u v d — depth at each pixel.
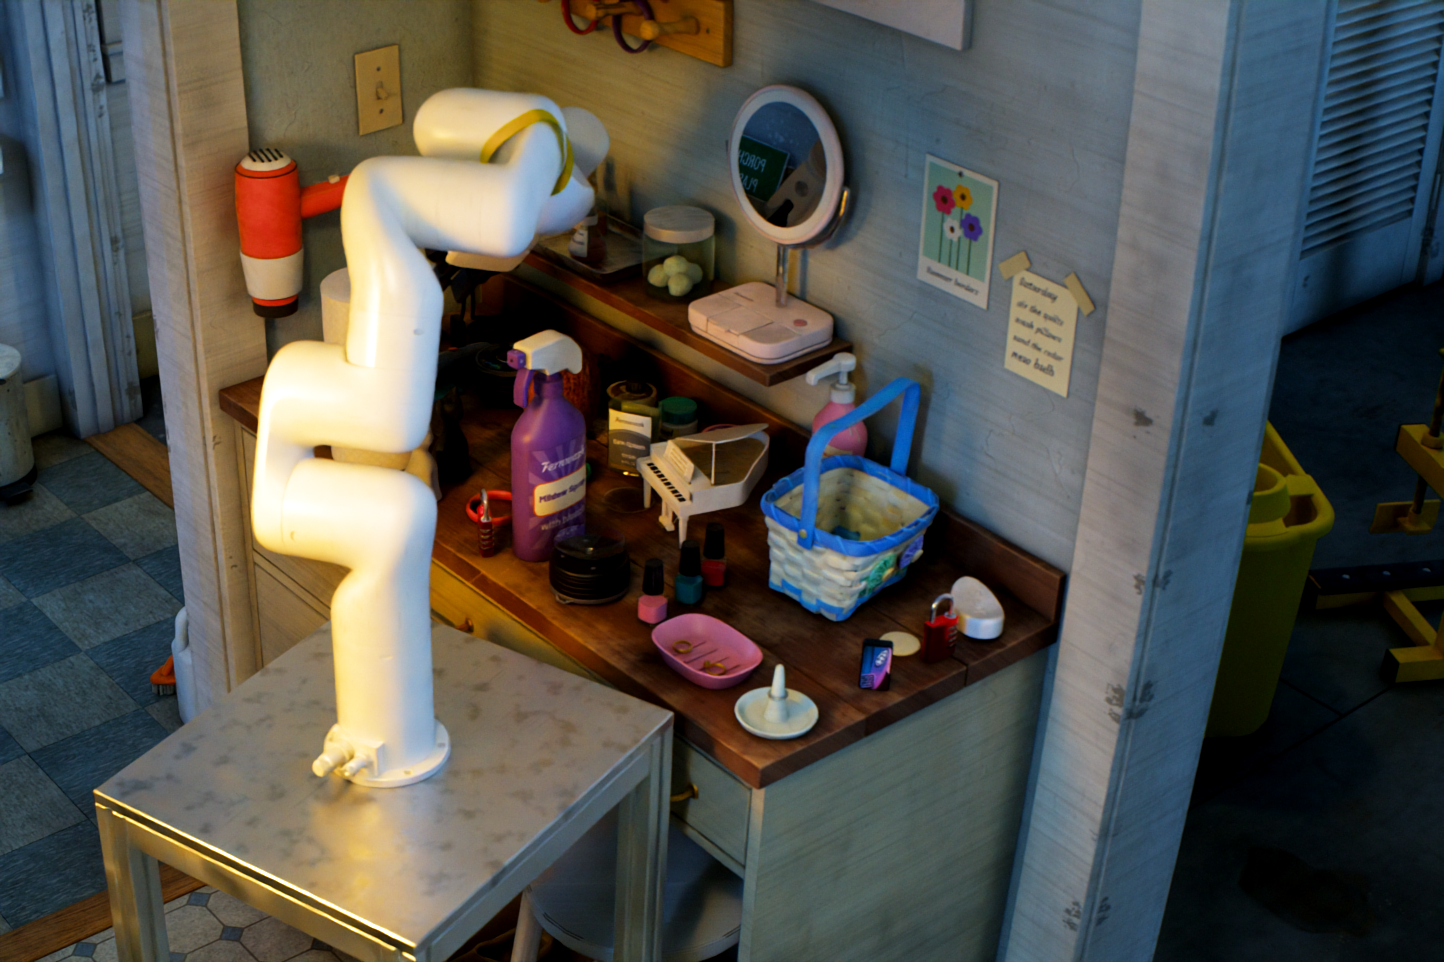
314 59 2.753
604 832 2.707
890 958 2.460
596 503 2.575
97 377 4.601
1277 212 1.938
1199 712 2.311
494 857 2.010
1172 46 1.838
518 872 2.030
